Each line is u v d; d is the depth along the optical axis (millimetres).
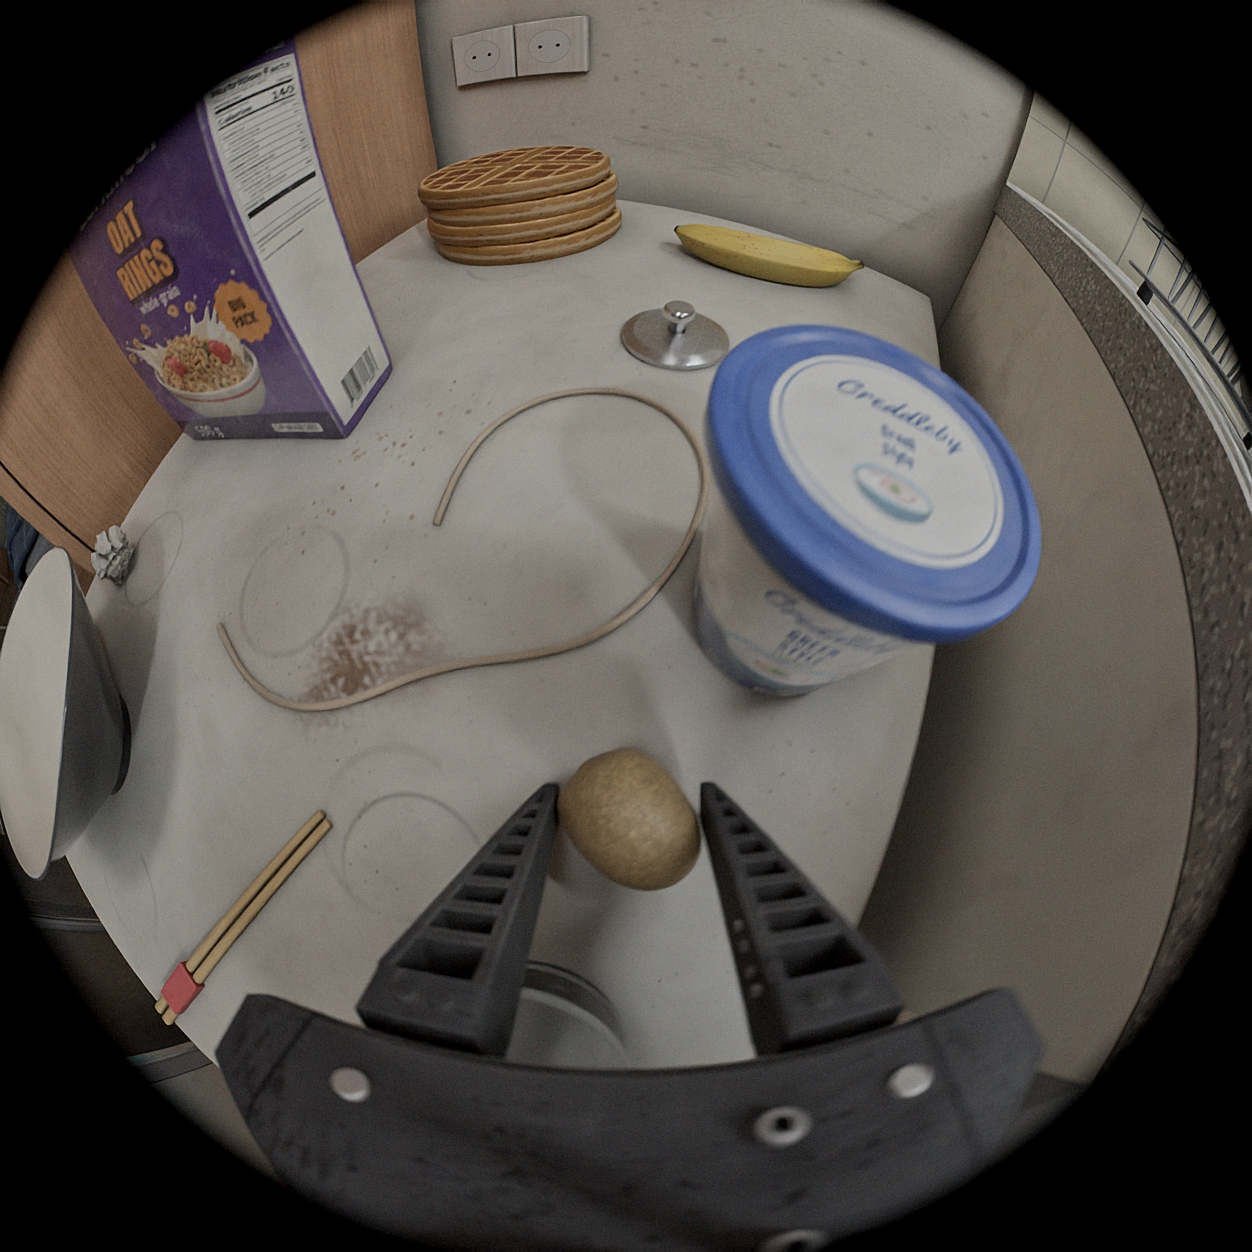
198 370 177
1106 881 63
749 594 120
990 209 218
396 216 379
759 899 92
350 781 170
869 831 165
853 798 171
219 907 139
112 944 323
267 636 192
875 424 100
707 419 99
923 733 218
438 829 165
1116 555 103
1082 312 119
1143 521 88
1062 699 119
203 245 98
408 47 175
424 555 209
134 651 185
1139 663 82
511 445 234
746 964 77
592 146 338
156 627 192
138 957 109
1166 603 73
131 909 123
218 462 238
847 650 112
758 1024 62
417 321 284
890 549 86
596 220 310
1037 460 171
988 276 242
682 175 347
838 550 86
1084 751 98
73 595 107
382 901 152
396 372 261
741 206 359
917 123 179
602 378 254
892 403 104
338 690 184
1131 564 94
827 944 72
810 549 84
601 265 311
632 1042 133
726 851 107
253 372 183
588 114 297
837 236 344
